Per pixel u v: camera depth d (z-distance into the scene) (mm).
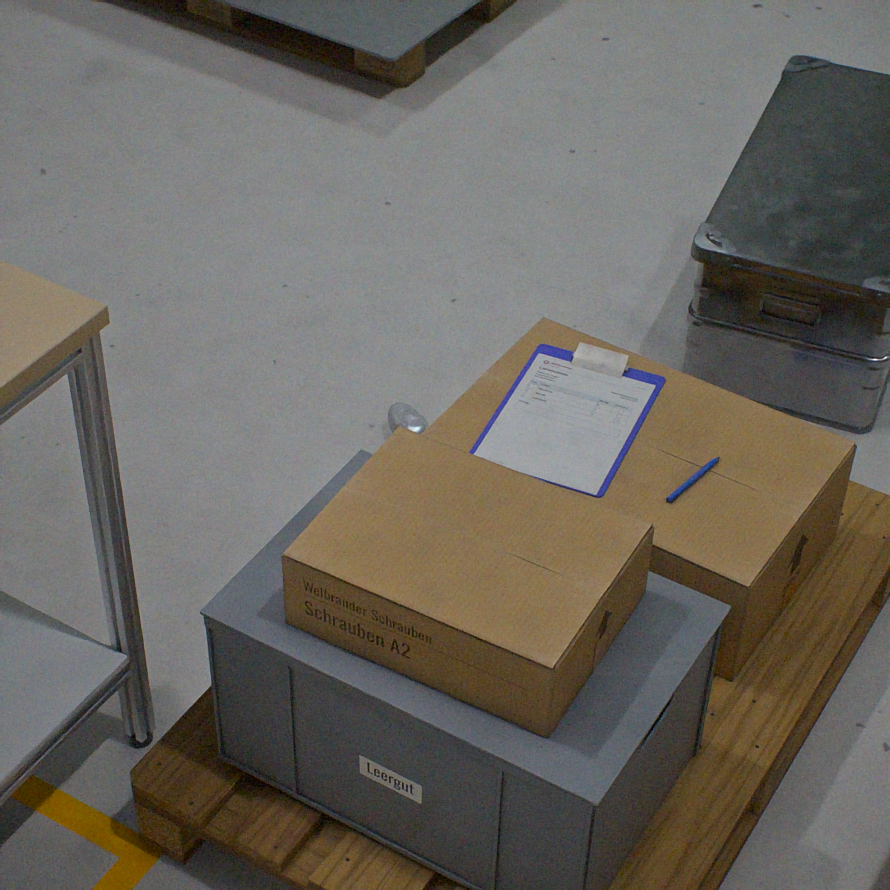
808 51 4564
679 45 4572
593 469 2771
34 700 2561
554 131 4233
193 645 2955
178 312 3653
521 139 4202
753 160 3505
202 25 4591
